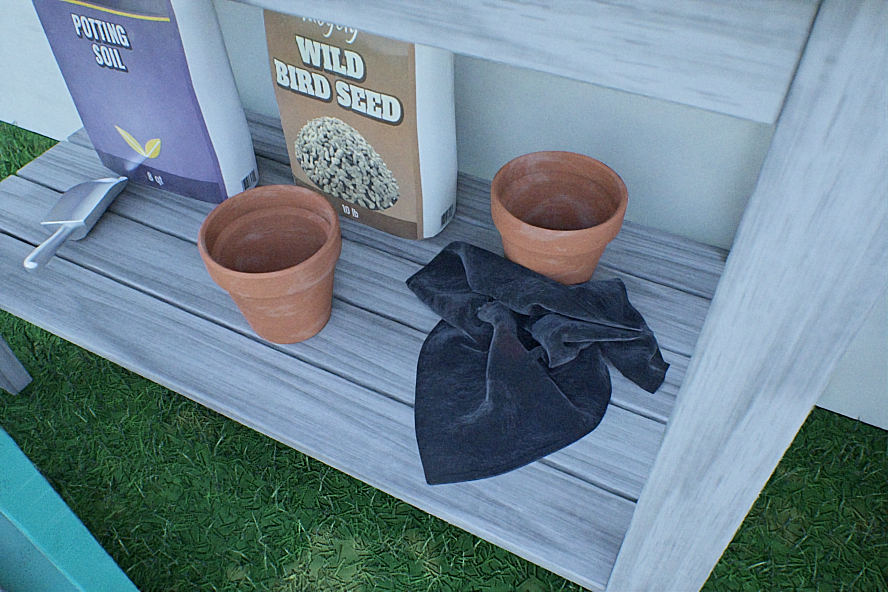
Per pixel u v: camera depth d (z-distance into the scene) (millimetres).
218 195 1021
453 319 845
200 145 959
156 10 831
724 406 407
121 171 1075
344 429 776
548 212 914
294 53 854
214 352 855
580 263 822
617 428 768
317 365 847
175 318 894
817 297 330
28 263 916
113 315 900
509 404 771
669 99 305
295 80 881
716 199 958
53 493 549
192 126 938
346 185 955
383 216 960
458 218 1015
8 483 510
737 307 356
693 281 912
